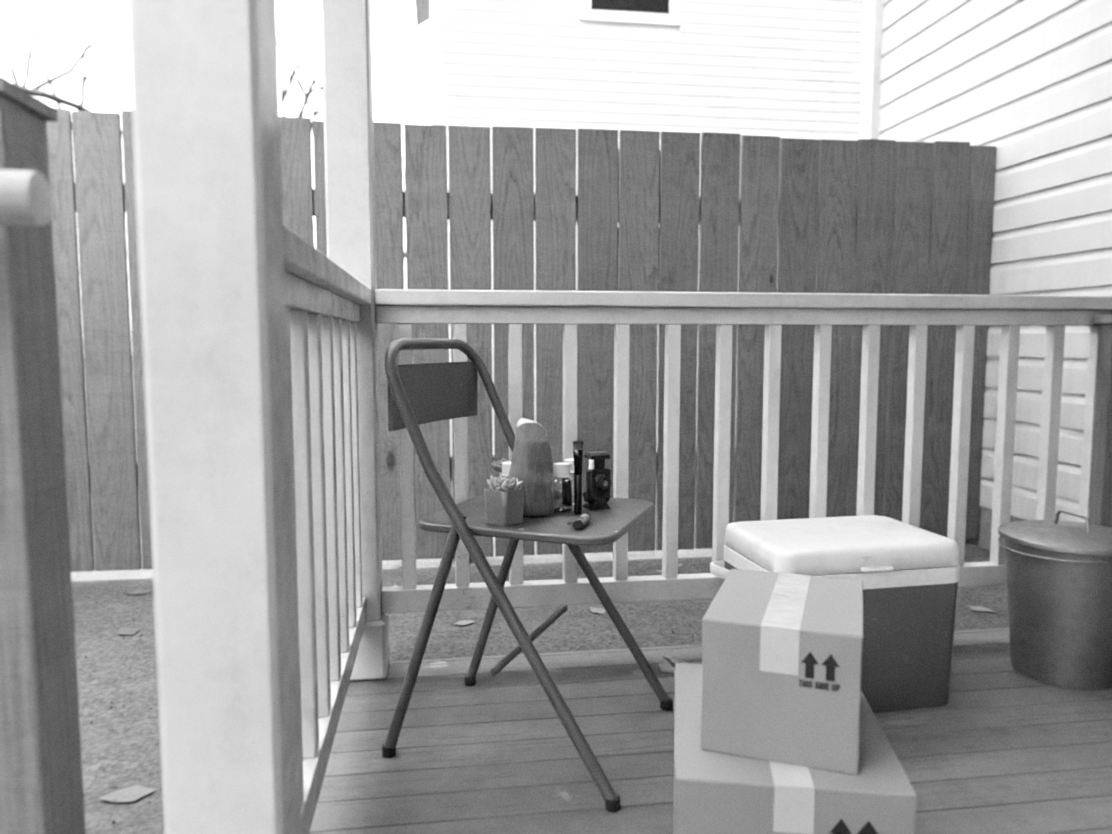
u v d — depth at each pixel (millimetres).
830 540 1776
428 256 2792
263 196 697
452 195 2786
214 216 686
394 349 1512
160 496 700
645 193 2879
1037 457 2877
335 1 1787
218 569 713
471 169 2787
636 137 2857
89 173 2619
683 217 2906
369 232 1841
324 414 1387
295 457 1124
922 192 3025
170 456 698
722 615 1105
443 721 1719
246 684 725
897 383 3079
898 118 3698
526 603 2001
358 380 1866
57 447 831
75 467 2692
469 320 1921
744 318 2015
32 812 791
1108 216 2554
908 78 3616
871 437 2095
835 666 1038
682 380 2959
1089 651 1854
